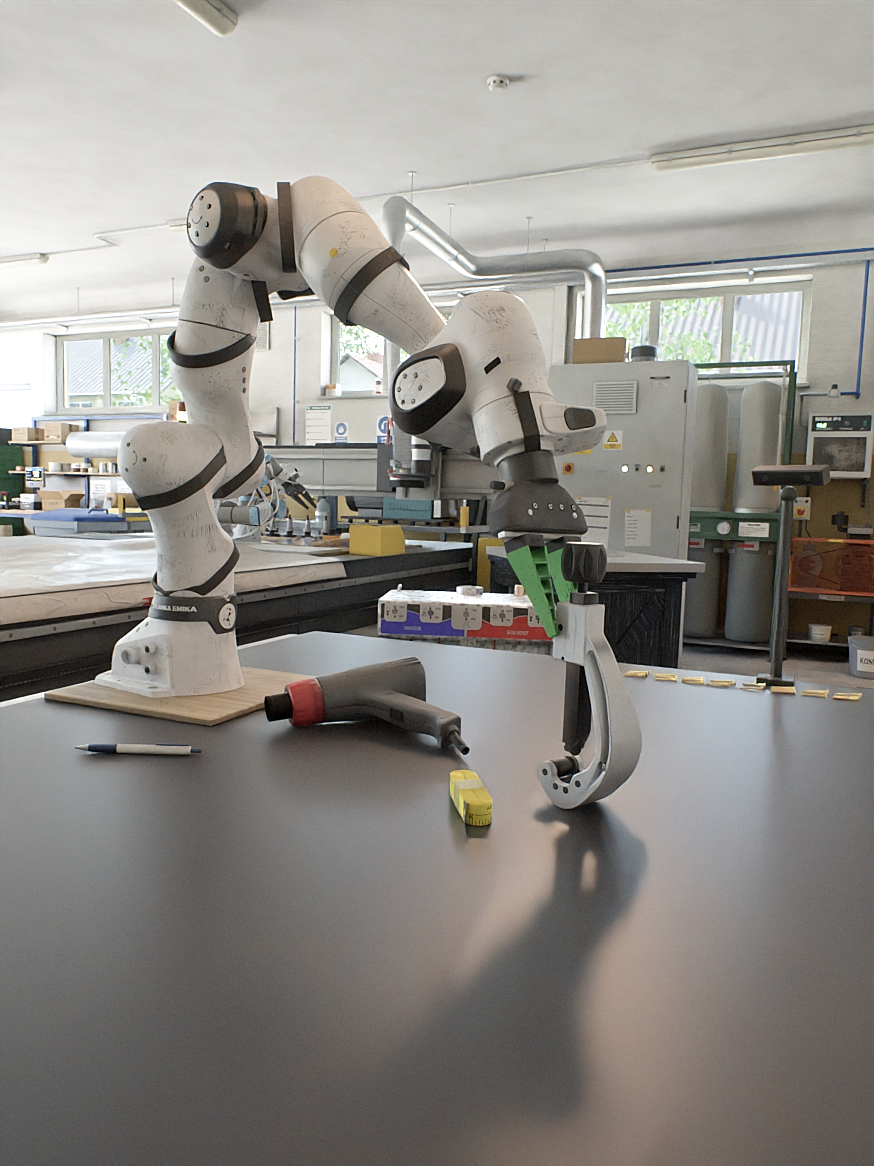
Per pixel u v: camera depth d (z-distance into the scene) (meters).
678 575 3.386
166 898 0.621
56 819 0.763
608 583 3.372
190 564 1.199
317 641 1.737
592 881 0.669
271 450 4.950
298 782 0.880
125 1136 0.391
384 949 0.559
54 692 1.200
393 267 0.999
